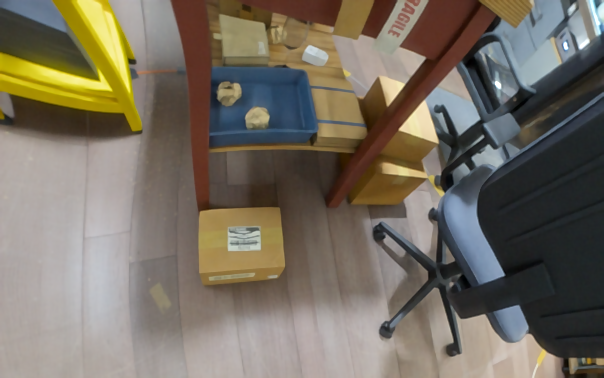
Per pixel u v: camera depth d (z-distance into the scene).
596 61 0.580
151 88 0.879
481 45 0.861
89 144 0.756
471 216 0.721
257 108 0.673
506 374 1.341
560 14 1.301
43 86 0.634
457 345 1.114
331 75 0.882
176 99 0.917
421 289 1.074
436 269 1.086
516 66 0.740
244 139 0.676
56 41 0.601
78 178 0.725
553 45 1.311
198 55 0.347
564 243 0.400
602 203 0.310
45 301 0.638
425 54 0.447
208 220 0.775
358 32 0.353
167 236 0.841
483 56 0.934
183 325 0.819
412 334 1.142
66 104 0.665
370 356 1.054
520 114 0.781
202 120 0.494
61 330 0.641
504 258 0.549
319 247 1.054
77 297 0.673
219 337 0.861
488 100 0.909
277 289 0.965
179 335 0.808
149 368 0.745
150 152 0.846
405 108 0.611
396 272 1.167
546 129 0.832
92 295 0.694
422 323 1.172
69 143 0.734
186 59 0.347
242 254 0.800
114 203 0.765
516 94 0.763
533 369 1.460
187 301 0.838
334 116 0.778
